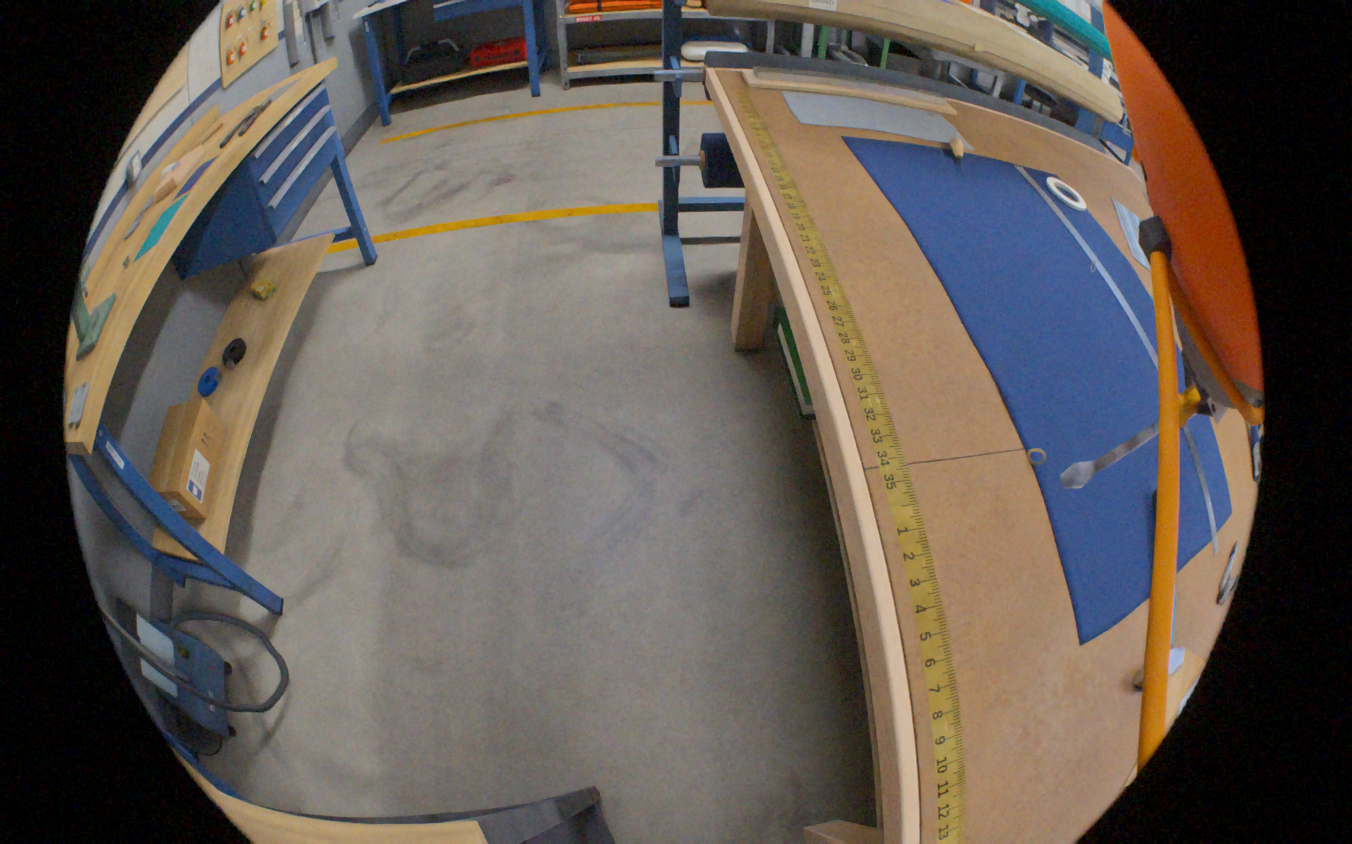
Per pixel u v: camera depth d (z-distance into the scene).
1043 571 0.431
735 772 0.974
